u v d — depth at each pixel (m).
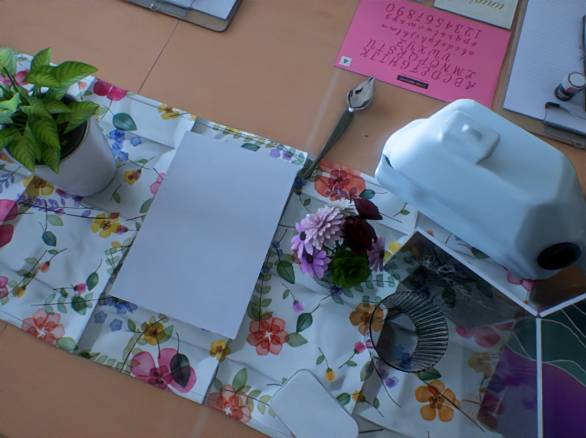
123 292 0.569
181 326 0.566
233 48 0.702
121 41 0.703
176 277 0.578
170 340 0.560
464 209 0.523
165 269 0.581
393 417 0.536
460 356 0.559
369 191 0.626
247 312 0.573
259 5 0.729
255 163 0.629
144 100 0.668
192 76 0.685
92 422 0.531
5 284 0.579
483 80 0.687
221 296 0.571
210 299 0.569
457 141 0.461
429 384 0.548
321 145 0.650
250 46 0.703
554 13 0.725
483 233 0.562
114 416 0.533
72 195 0.620
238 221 0.603
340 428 0.503
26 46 0.698
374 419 0.535
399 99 0.676
